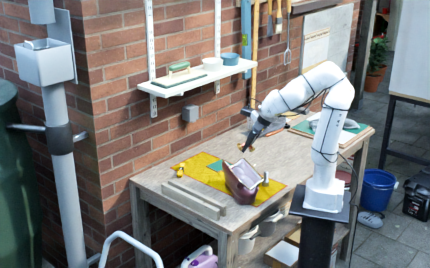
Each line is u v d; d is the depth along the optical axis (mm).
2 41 2133
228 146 2346
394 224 3227
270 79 2700
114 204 2036
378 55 5585
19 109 2234
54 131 1740
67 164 1815
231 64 2170
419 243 3038
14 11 1976
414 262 2870
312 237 1828
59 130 1742
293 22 2718
